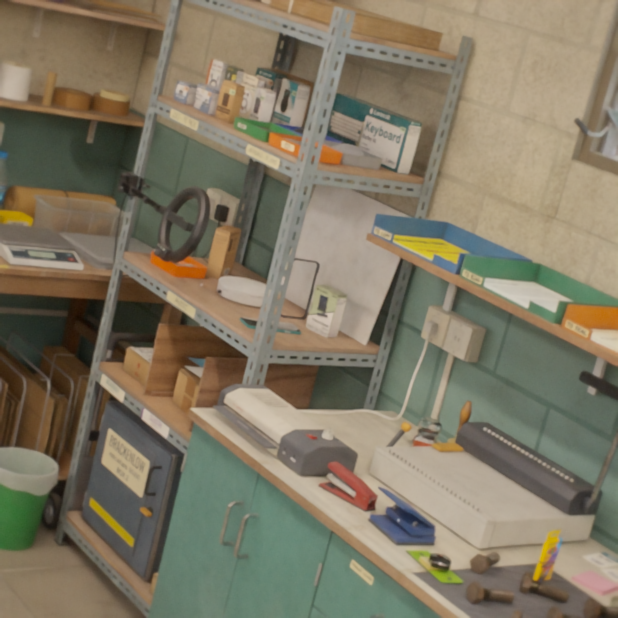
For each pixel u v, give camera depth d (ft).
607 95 10.793
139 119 15.722
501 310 11.467
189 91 13.038
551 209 11.084
